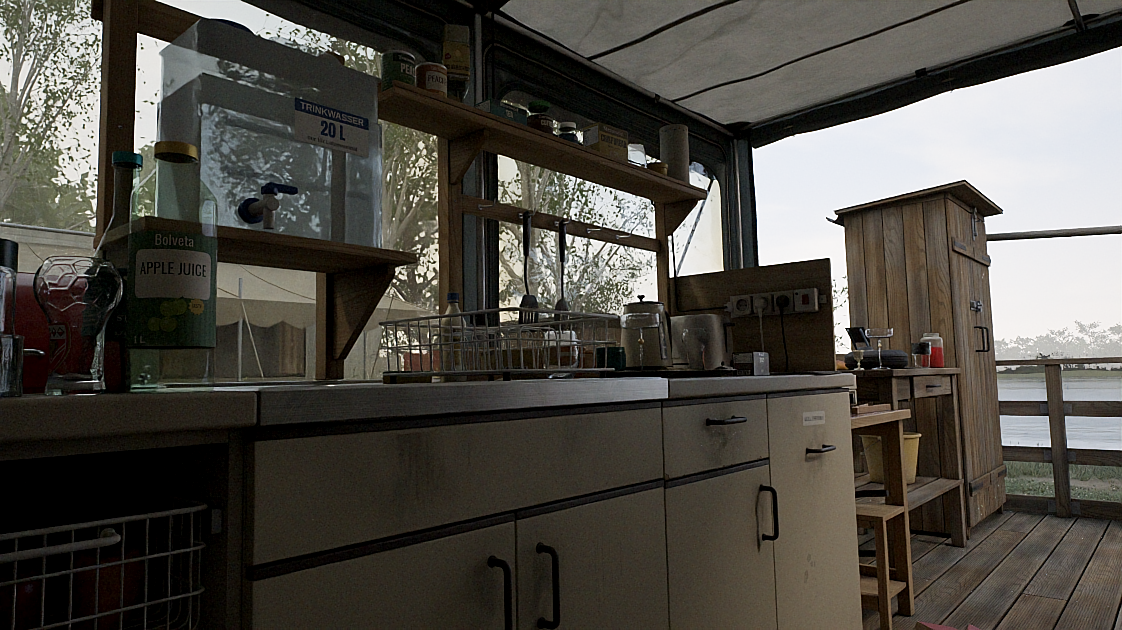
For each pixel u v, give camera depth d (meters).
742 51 2.357
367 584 0.871
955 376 3.693
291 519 0.805
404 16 1.863
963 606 2.618
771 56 2.396
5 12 18.959
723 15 2.135
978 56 2.526
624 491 1.268
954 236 3.801
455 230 1.795
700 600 1.428
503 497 1.050
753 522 1.618
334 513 0.845
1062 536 3.662
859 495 2.530
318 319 1.527
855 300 4.042
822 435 1.949
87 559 0.760
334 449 0.851
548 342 1.506
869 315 3.988
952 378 3.547
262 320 4.816
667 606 1.341
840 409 2.060
